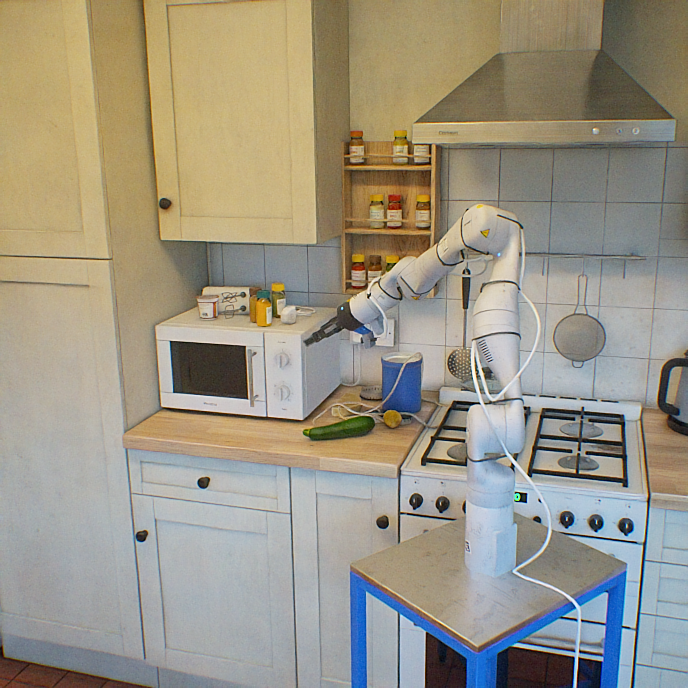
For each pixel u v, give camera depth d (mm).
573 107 1907
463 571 1607
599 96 1916
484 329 1590
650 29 2217
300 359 2316
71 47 2097
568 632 2071
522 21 2078
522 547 1695
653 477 1983
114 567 2494
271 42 2203
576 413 2443
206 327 2398
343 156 2455
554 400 2474
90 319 2296
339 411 2408
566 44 2061
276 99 2238
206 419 2423
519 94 1979
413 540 1730
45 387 2402
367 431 2269
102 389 2334
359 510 2174
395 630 2225
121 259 2278
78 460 2433
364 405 2448
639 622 2013
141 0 2292
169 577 2419
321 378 2496
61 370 2369
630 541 1988
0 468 2530
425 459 2112
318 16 2193
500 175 2421
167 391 2473
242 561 2327
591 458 2157
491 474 1545
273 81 2228
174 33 2277
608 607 1656
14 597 2649
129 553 2453
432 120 1976
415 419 2398
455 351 2525
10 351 2407
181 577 2405
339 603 2266
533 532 1756
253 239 2353
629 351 2438
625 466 2044
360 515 2177
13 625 2671
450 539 1732
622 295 2404
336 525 2207
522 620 1446
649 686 2047
